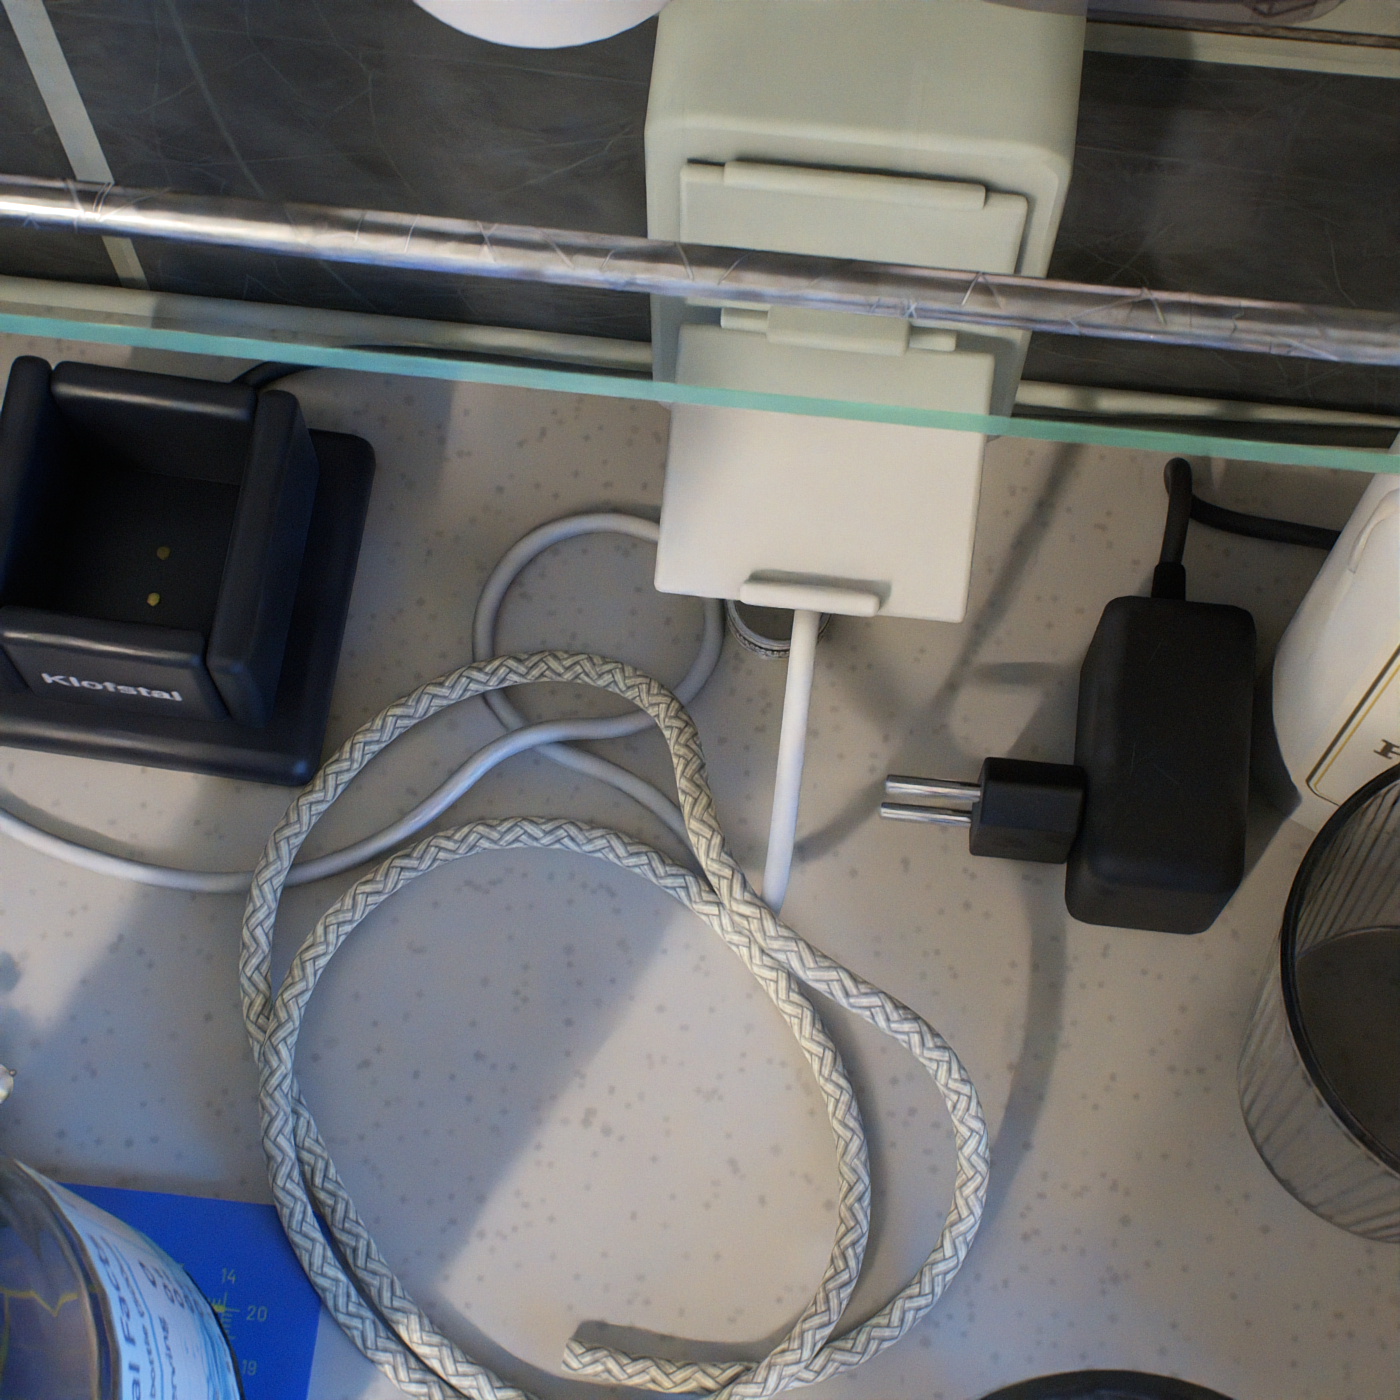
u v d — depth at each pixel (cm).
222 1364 53.0
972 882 60.6
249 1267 58.1
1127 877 56.5
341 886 60.6
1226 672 57.5
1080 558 62.7
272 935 59.7
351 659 62.1
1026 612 62.3
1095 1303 58.1
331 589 61.3
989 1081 59.4
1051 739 61.5
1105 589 62.5
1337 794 57.9
